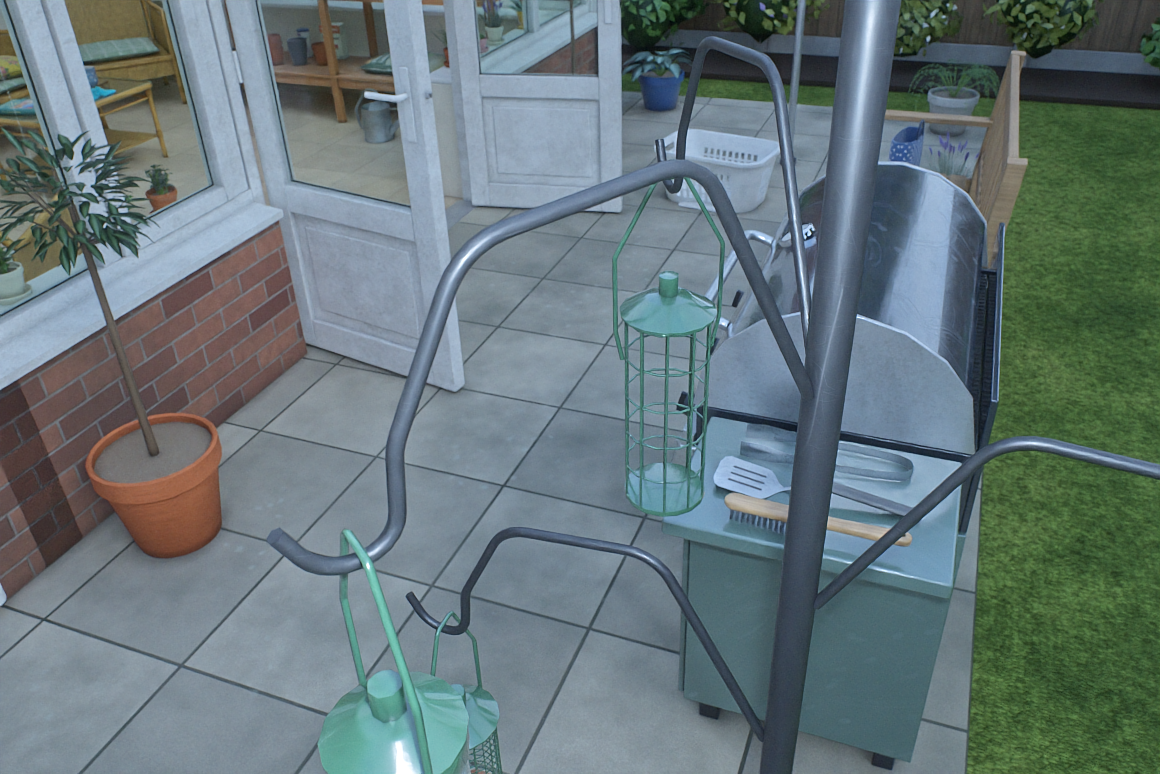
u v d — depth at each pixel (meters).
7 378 2.382
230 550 2.676
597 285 4.014
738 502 1.408
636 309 0.821
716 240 4.367
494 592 2.505
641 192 4.904
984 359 1.762
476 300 3.931
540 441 3.074
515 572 2.566
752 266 0.464
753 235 2.079
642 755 2.073
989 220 2.650
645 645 2.336
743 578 1.843
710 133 4.848
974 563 2.542
